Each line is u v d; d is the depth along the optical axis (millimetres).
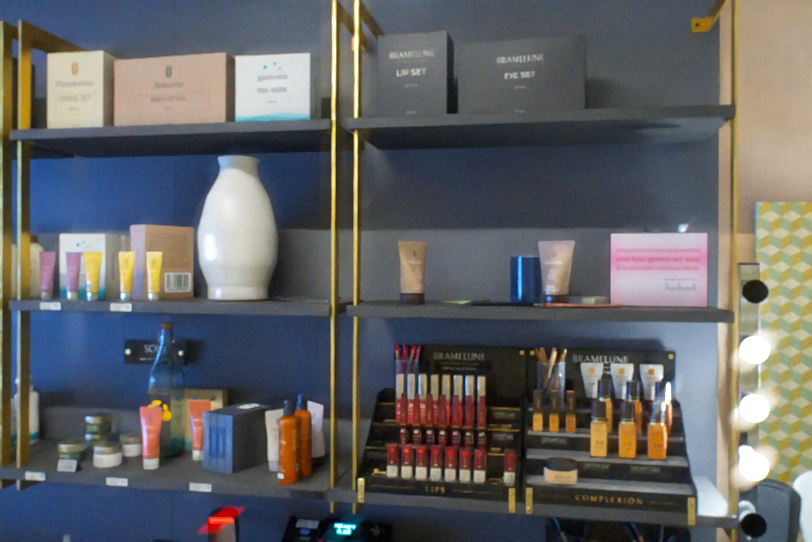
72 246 1726
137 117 1682
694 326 1625
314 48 1792
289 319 1806
